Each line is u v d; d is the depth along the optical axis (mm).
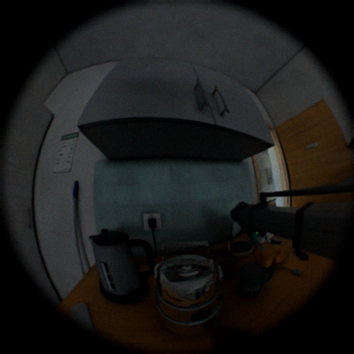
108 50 455
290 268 121
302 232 72
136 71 275
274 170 1203
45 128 314
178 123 284
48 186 321
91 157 459
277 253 212
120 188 473
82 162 437
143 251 434
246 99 428
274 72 667
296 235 82
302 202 684
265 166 3384
